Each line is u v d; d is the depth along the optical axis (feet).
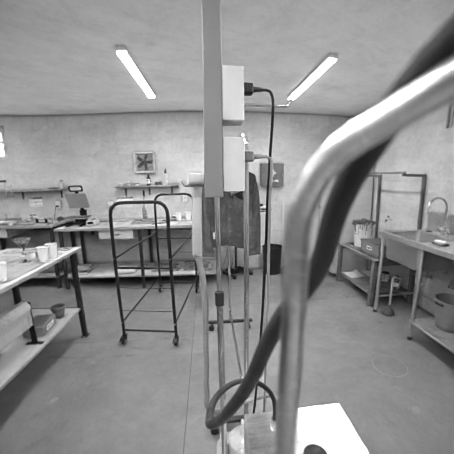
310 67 7.638
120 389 5.923
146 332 8.395
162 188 13.406
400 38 5.873
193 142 13.139
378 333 8.070
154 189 13.373
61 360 6.868
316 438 1.852
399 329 8.222
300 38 5.980
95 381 6.146
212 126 1.837
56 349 7.337
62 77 7.895
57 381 6.104
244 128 13.258
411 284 9.911
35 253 6.920
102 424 4.991
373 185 12.545
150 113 12.658
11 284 4.810
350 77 8.303
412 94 0.217
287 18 5.198
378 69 7.586
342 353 7.193
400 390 5.732
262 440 1.851
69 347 7.452
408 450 4.421
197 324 8.940
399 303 10.024
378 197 12.018
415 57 0.229
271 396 1.900
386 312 9.147
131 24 5.322
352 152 0.264
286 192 14.088
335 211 0.362
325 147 0.277
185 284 12.472
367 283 10.897
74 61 6.879
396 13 5.007
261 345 0.564
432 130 8.773
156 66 7.467
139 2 4.660
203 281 3.121
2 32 5.602
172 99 10.806
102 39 5.856
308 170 0.292
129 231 11.460
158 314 9.599
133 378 6.301
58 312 7.095
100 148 12.714
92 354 7.174
